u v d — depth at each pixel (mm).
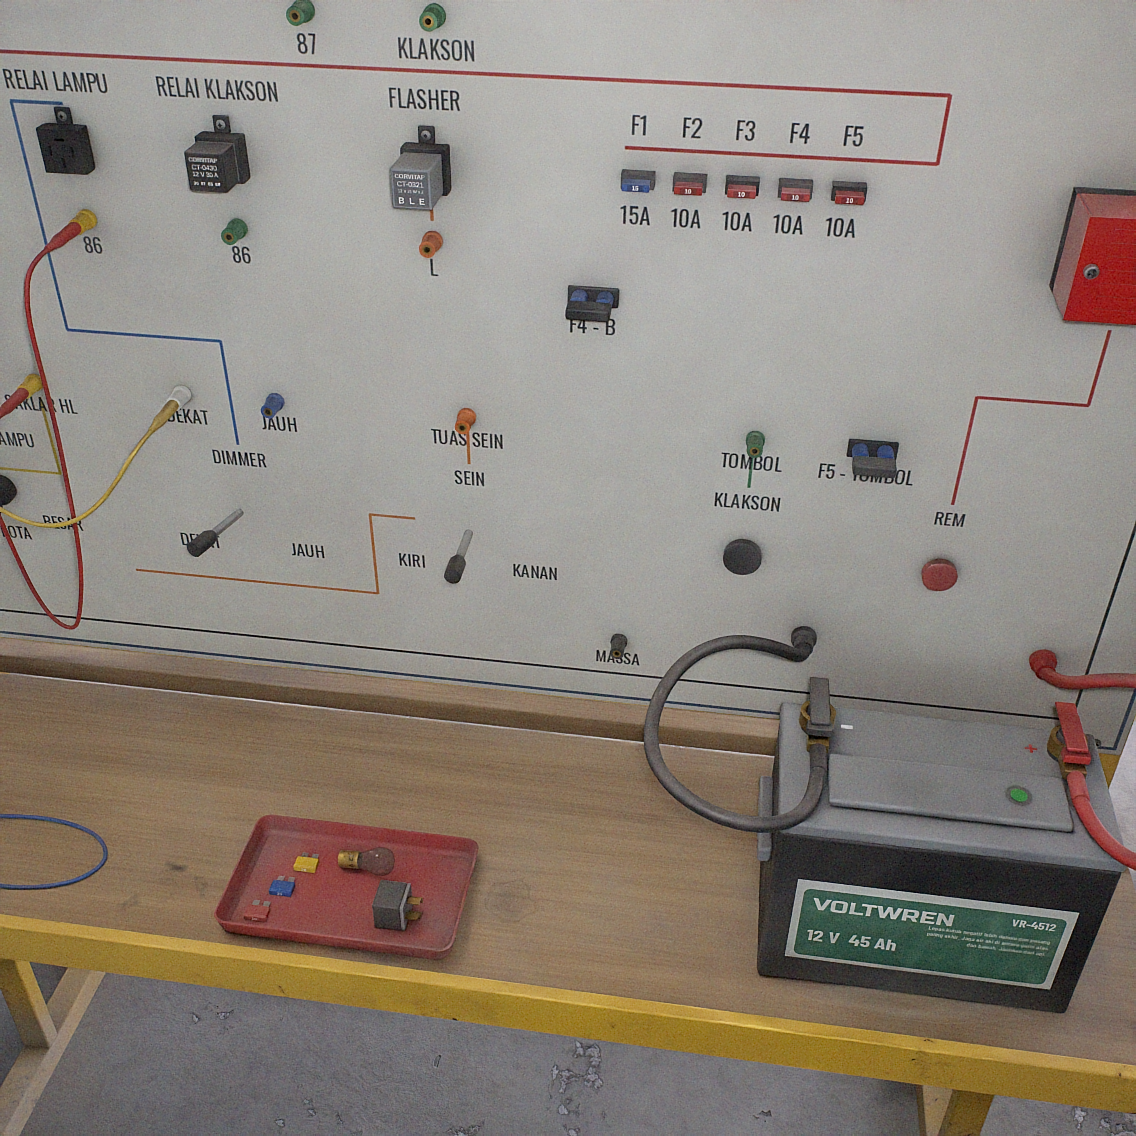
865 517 999
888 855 889
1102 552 985
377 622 1141
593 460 1006
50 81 890
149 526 1115
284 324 976
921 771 917
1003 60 789
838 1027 936
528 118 855
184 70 871
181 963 999
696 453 988
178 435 1053
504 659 1144
